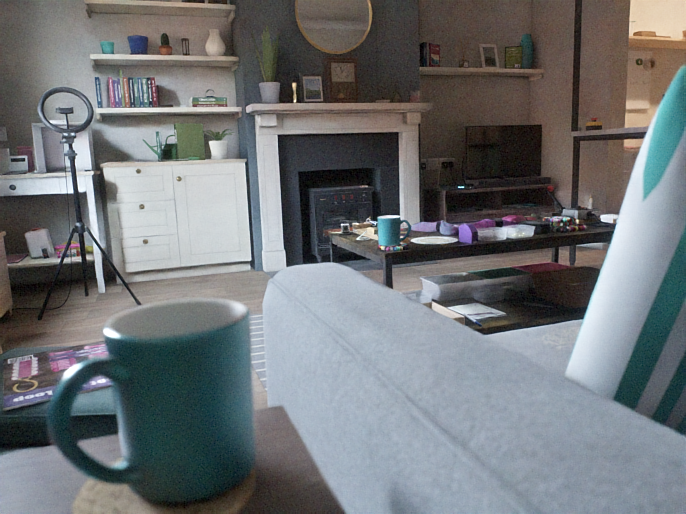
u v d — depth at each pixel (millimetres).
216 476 298
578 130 3532
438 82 4494
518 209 4480
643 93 5172
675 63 5278
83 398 946
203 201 3700
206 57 3657
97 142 3738
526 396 358
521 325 2050
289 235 3899
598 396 357
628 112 5181
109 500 303
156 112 3637
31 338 2538
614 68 3953
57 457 362
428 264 3890
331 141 3893
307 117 3739
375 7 3869
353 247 2108
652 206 410
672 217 403
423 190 4533
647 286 432
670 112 380
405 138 4005
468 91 4596
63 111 2930
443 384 388
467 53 4539
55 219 3726
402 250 1859
